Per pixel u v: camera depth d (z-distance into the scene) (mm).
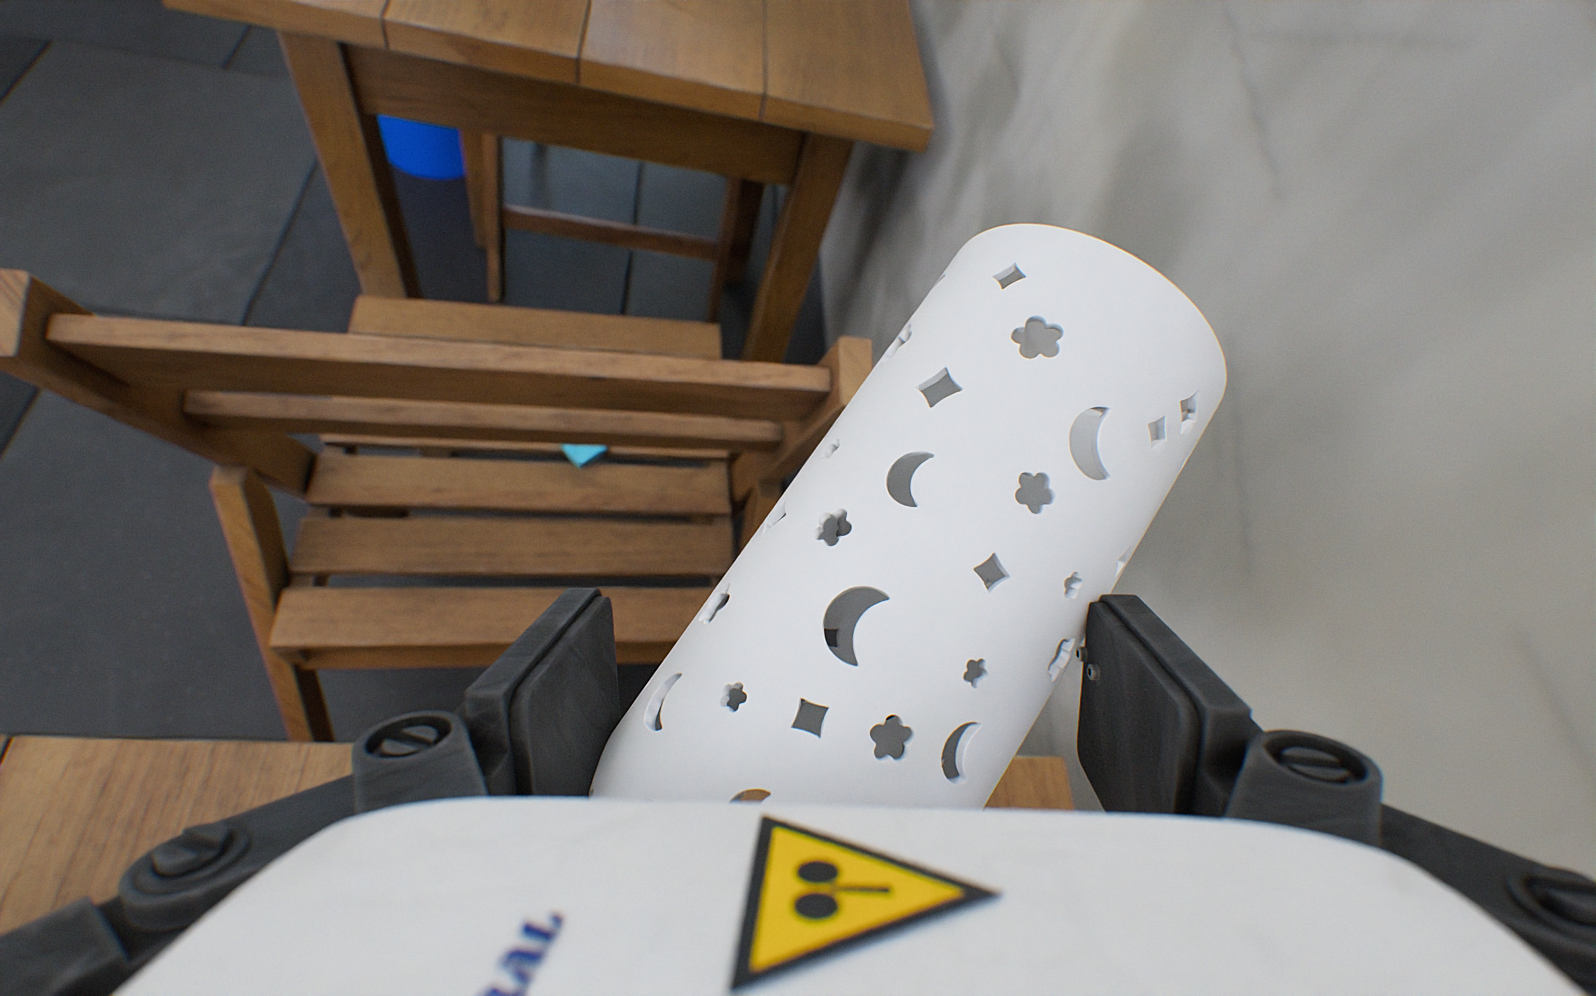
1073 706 439
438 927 50
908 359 135
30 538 1009
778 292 919
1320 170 308
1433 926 51
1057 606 120
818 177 782
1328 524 290
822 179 784
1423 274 263
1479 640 235
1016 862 57
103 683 944
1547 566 219
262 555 578
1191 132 386
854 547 118
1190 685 94
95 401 392
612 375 408
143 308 1223
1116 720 113
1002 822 63
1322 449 295
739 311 1520
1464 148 253
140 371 386
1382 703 263
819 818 63
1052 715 460
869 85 692
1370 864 58
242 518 555
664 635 662
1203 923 50
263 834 81
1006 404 122
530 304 1409
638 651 720
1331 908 52
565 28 631
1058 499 119
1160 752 97
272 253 1337
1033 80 559
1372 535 272
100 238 1270
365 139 731
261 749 318
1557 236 224
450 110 720
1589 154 217
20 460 1057
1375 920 51
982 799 121
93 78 1447
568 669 111
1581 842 204
